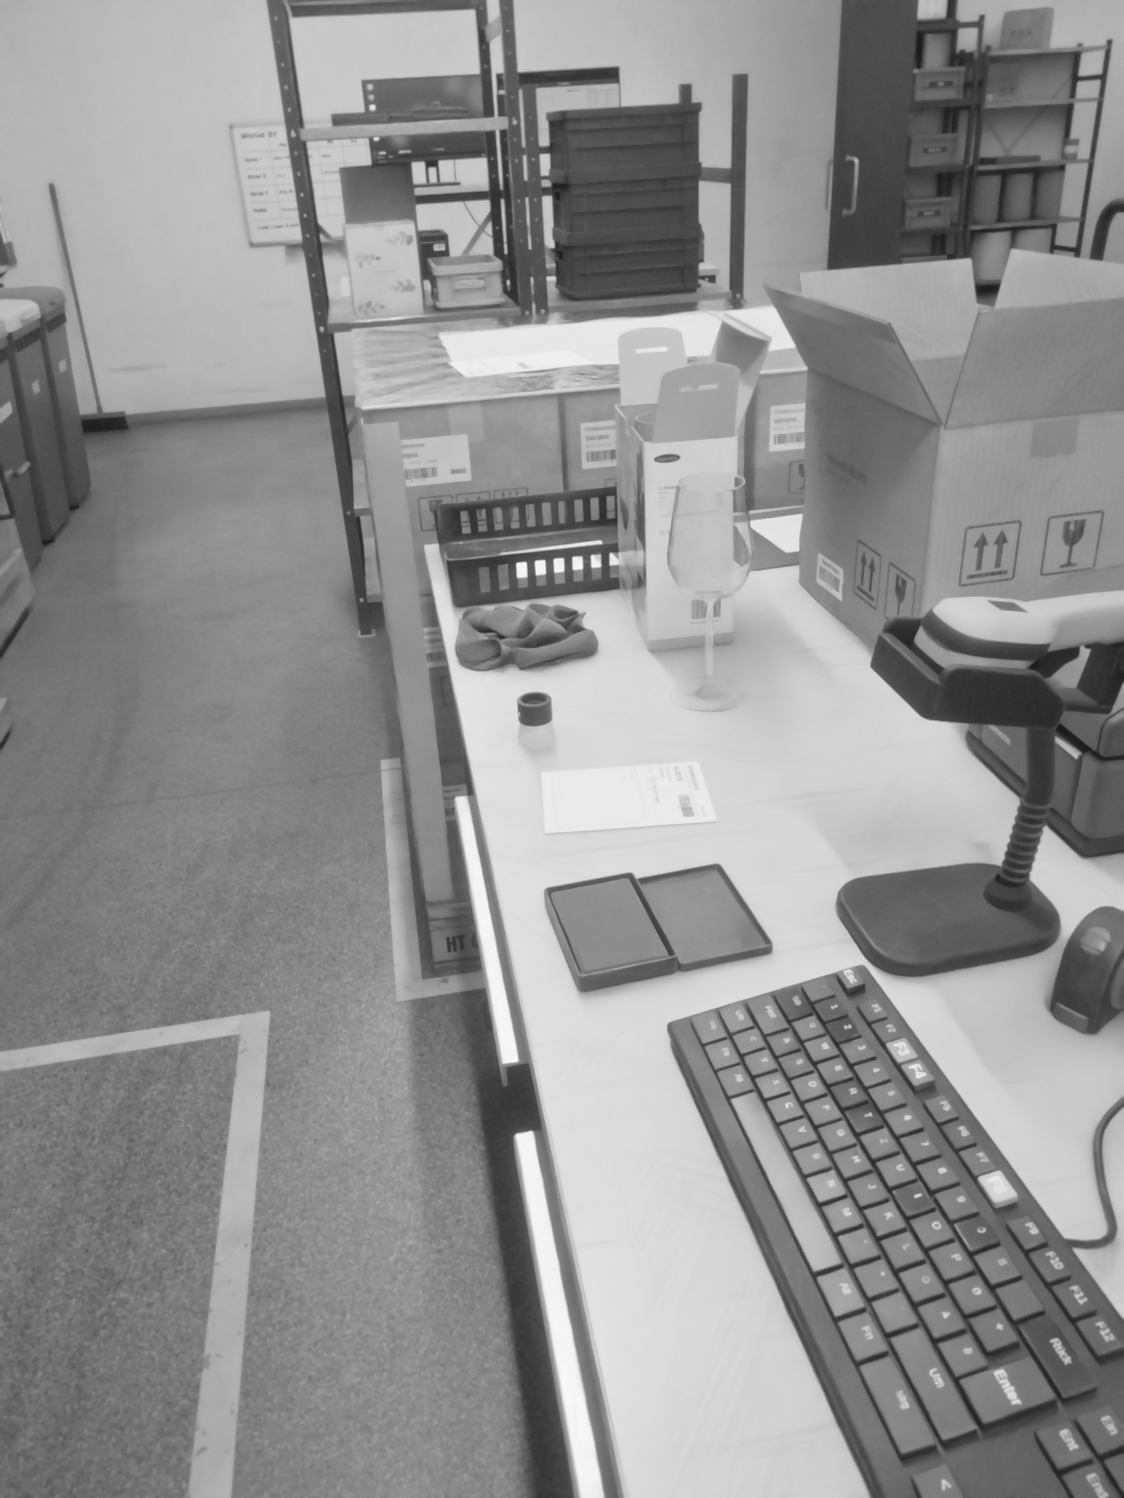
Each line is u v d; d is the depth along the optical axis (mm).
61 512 4807
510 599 1450
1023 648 693
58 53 5842
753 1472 500
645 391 1349
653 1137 669
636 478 1245
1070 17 9007
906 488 1137
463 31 6103
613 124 3122
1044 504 1118
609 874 908
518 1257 1591
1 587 3571
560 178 3224
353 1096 1877
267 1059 1964
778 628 1330
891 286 1344
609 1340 558
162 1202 1707
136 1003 2113
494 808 1007
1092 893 853
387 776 2820
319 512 4894
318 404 6853
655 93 6399
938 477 1080
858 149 6172
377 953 2206
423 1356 1469
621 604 1423
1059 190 9284
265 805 2727
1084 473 1111
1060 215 9714
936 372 1363
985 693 689
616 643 1316
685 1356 549
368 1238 1632
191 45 5923
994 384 1033
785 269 6969
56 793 2833
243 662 3499
